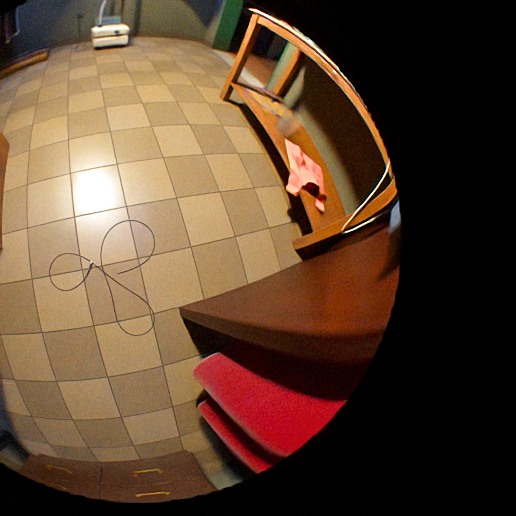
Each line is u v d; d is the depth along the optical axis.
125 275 0.700
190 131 0.890
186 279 0.709
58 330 0.633
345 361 0.066
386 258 0.091
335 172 0.706
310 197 0.659
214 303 0.543
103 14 0.879
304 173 0.664
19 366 0.577
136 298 0.682
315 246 0.786
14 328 0.617
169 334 0.656
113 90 0.951
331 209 0.663
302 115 0.797
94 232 0.732
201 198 0.795
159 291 0.693
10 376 0.557
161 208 0.771
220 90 1.035
